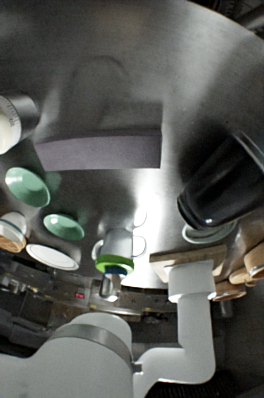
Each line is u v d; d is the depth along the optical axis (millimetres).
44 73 114
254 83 96
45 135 165
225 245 289
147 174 193
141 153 151
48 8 67
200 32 77
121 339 91
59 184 221
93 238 324
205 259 315
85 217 272
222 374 1232
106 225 282
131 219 261
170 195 213
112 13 75
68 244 365
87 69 113
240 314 1743
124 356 74
